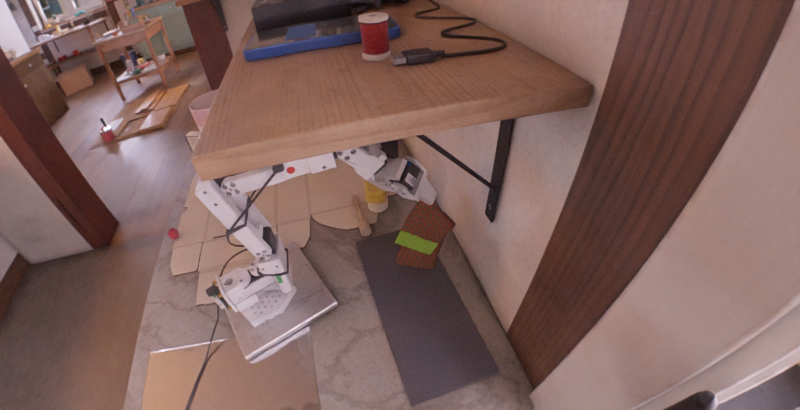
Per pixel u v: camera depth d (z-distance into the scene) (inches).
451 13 14.77
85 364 44.58
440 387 16.11
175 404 15.66
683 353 6.33
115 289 56.50
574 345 11.62
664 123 6.43
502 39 11.38
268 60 11.19
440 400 15.73
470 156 18.31
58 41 162.53
